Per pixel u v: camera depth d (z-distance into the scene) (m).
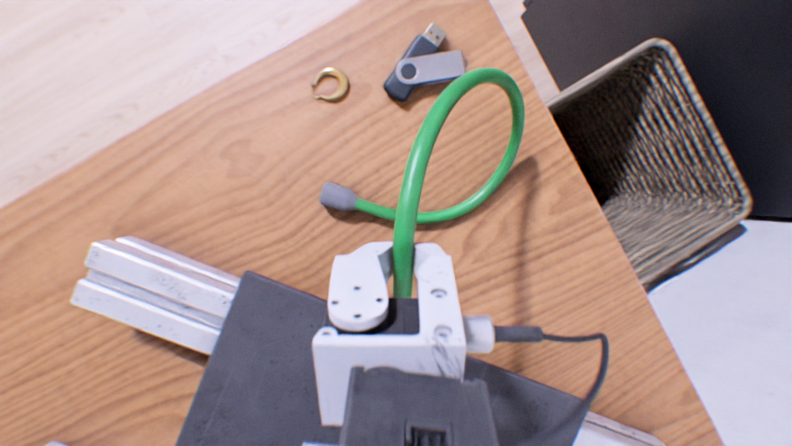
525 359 0.315
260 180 0.295
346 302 0.116
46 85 1.105
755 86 0.650
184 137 0.290
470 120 0.302
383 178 0.300
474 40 0.298
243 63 1.133
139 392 0.299
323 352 0.107
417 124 0.300
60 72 1.105
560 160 0.308
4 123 1.104
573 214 0.311
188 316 0.264
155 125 0.288
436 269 0.136
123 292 0.260
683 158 0.794
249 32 1.129
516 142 0.281
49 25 1.097
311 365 0.258
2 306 0.289
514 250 0.310
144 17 1.110
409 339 0.108
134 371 0.298
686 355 0.578
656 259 0.745
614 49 0.895
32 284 0.290
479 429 0.095
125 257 0.253
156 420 0.301
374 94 0.296
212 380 0.255
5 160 1.110
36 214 0.287
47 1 1.093
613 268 0.315
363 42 0.294
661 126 0.800
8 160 1.110
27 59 1.098
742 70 0.656
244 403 0.257
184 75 1.126
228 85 0.290
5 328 0.290
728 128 0.737
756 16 0.593
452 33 0.297
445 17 0.296
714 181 0.765
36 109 1.107
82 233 0.290
